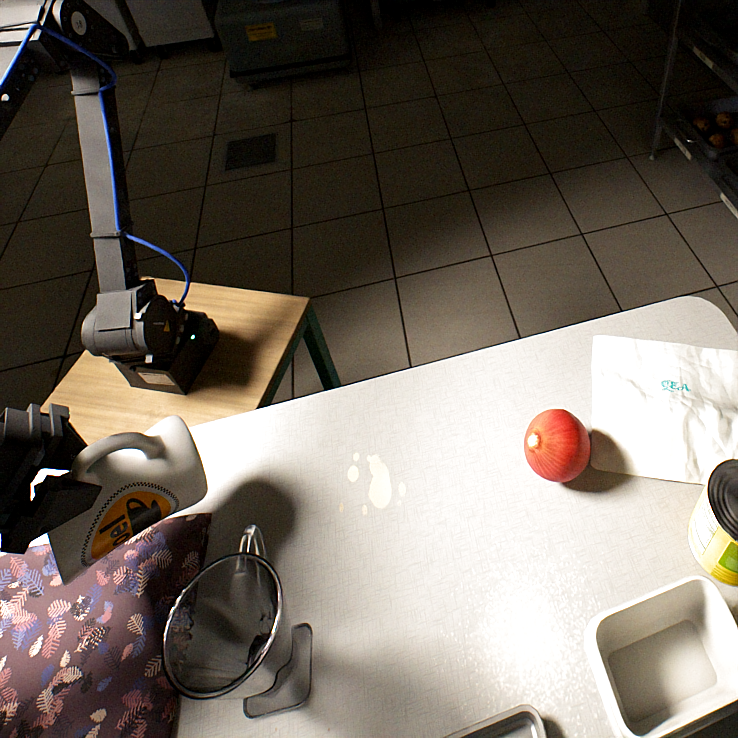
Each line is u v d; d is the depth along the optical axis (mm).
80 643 546
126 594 574
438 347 1584
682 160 2148
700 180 2063
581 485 645
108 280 753
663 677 519
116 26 2608
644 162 2144
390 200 2026
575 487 644
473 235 1891
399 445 683
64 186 2126
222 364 891
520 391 730
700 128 1912
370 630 552
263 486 653
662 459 651
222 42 2389
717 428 667
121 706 512
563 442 613
